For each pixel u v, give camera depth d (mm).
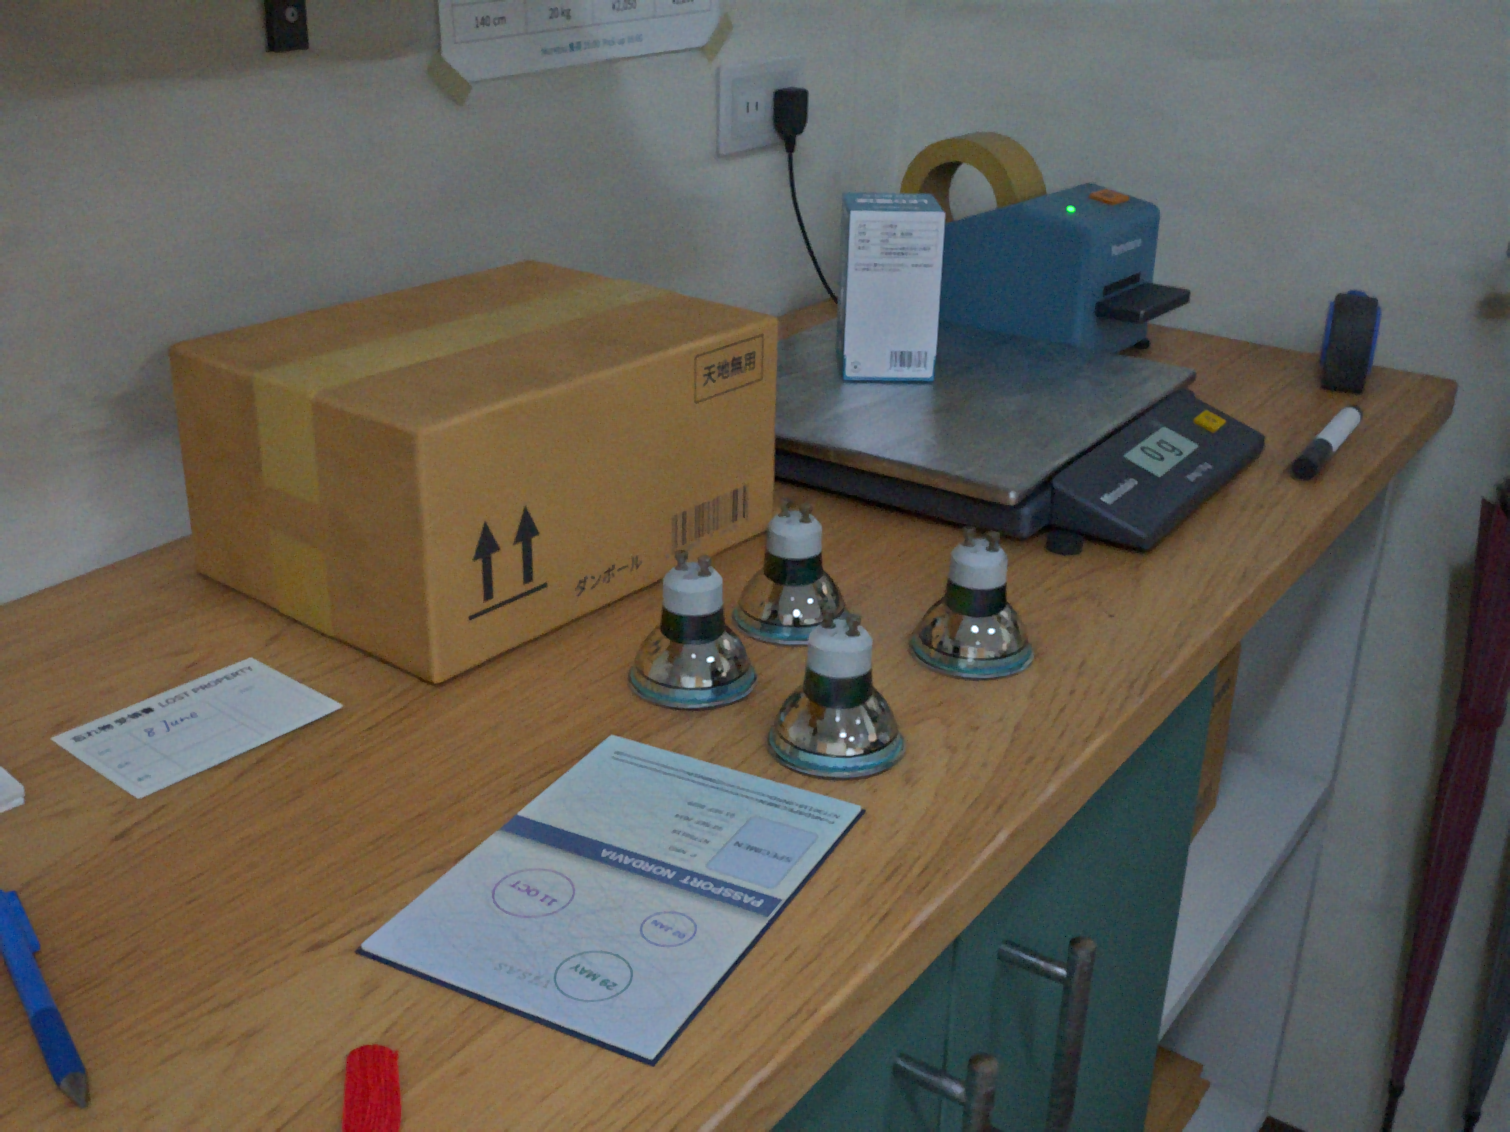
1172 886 957
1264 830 1332
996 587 778
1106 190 1282
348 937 583
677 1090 514
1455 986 1443
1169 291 1262
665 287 1259
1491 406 1266
